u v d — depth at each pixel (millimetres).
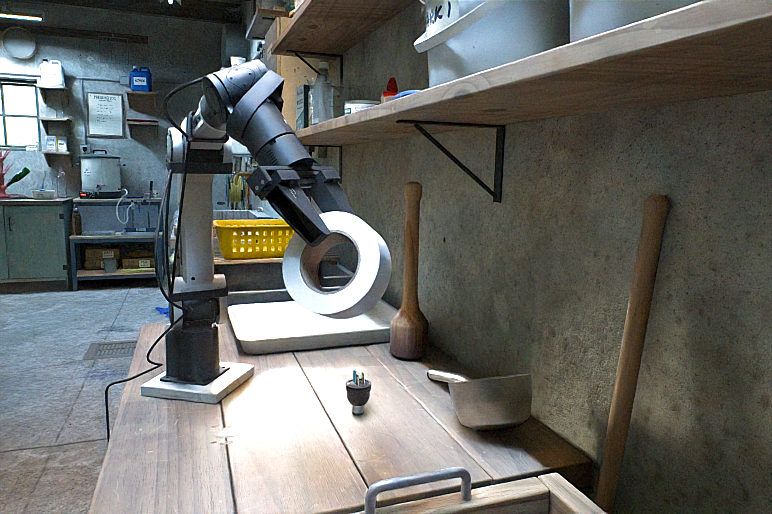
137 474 709
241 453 766
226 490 678
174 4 5111
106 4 4927
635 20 413
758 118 548
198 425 846
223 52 5185
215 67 5945
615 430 674
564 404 850
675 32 351
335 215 624
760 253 550
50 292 5122
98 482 689
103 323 4166
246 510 640
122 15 5578
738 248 572
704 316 613
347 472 724
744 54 378
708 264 606
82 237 5131
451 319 1212
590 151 778
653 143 672
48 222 5064
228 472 719
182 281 948
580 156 798
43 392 2893
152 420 859
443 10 692
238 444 791
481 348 1089
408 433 836
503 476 724
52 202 5032
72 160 5606
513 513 610
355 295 592
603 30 437
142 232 5498
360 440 811
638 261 656
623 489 737
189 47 5830
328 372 1078
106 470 716
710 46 357
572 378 830
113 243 5858
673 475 659
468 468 741
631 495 724
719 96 577
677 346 648
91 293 5119
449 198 1203
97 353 3503
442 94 672
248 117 639
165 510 636
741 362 573
